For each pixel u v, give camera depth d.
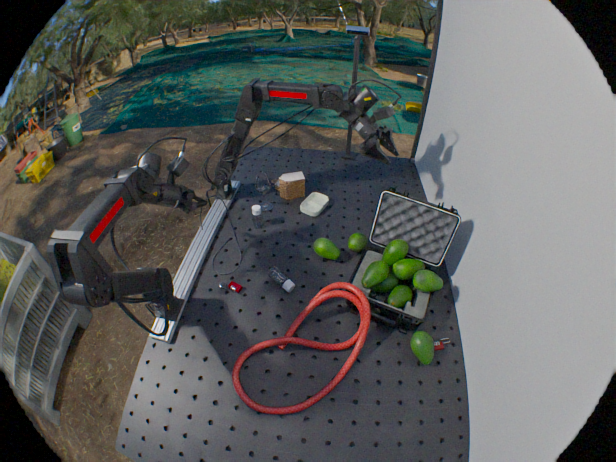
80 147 3.525
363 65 6.427
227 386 0.558
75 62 4.064
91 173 2.839
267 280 0.774
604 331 0.169
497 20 0.405
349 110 0.711
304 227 0.926
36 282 0.999
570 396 0.195
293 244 0.877
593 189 0.231
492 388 0.431
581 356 0.209
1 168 4.045
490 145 0.560
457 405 0.507
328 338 0.652
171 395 0.526
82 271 0.308
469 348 0.577
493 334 0.485
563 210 0.311
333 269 0.803
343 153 1.260
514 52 0.385
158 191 0.575
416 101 4.487
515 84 0.416
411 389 0.550
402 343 0.636
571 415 0.164
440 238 0.672
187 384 0.551
